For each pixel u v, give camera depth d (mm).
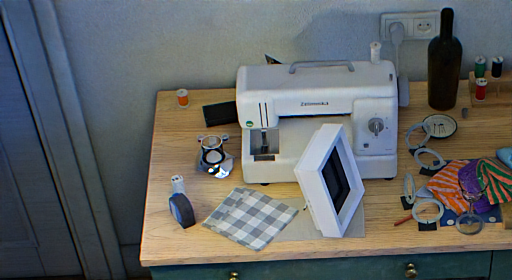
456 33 2745
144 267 3324
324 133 2398
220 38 2700
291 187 2569
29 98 2784
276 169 2528
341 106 2420
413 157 2644
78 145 2905
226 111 2717
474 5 2683
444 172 2563
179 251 2430
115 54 2713
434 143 2678
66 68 2705
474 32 2747
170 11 2627
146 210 2512
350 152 2459
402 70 2824
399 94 2445
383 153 2522
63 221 3161
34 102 2797
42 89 2764
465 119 2739
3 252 3243
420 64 2813
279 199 2541
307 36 2716
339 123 2599
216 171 2576
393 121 2450
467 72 2846
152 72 2766
